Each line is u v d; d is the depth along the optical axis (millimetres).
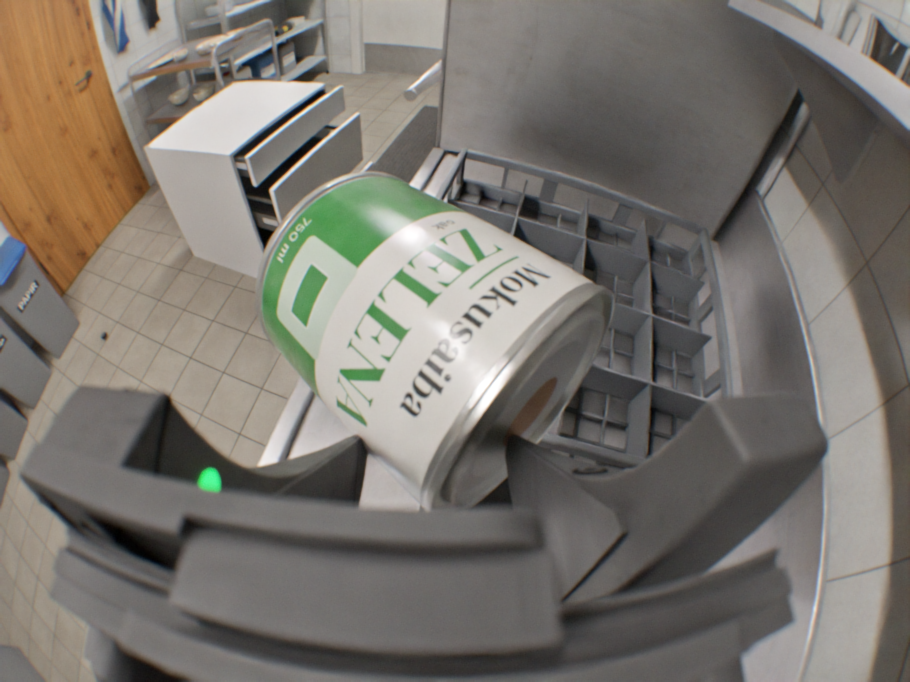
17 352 1072
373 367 122
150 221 1923
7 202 969
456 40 609
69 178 1373
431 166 791
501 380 102
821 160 410
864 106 233
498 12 537
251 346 1536
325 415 515
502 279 119
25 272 1042
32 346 1407
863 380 300
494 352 107
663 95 566
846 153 313
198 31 1795
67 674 592
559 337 115
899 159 206
